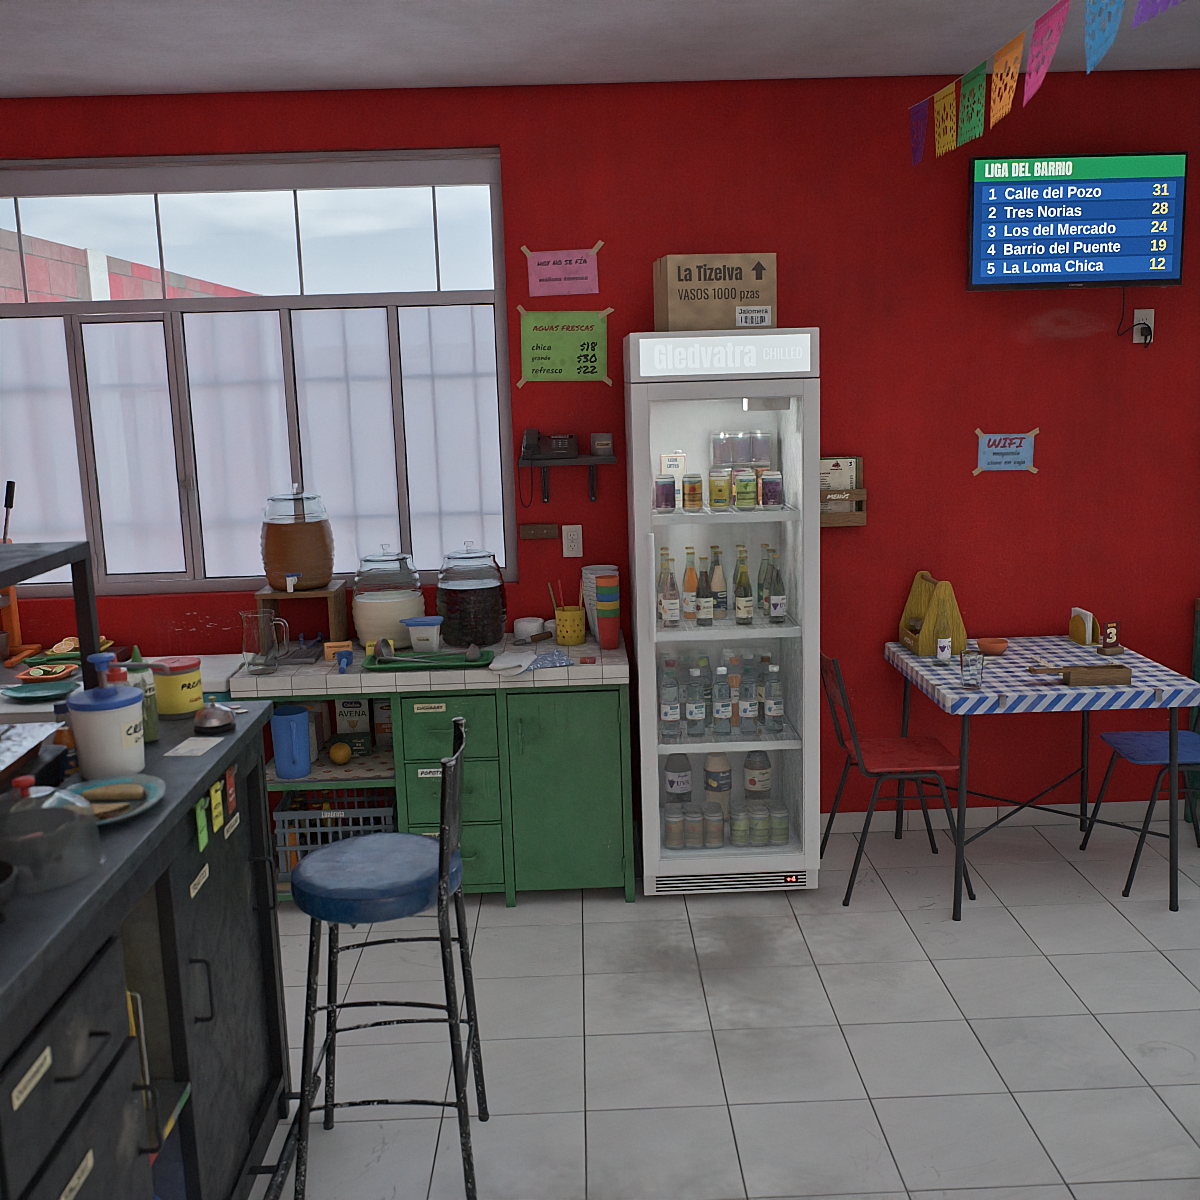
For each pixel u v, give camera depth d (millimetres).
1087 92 4231
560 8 3317
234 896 2676
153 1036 2266
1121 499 4482
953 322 4354
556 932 3913
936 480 4450
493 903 4144
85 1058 1771
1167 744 4170
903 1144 2796
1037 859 4373
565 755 4017
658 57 3864
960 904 3902
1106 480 4468
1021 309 4353
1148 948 3689
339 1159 2804
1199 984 3468
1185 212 4183
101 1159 1807
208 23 3357
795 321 4338
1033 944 3736
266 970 2894
